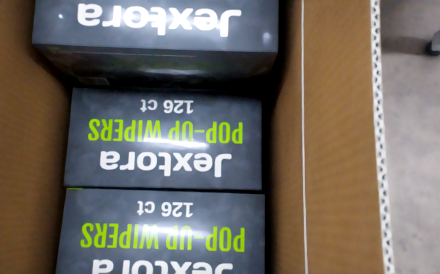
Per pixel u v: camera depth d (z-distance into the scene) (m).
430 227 0.718
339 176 0.252
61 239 0.474
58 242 0.520
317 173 0.299
